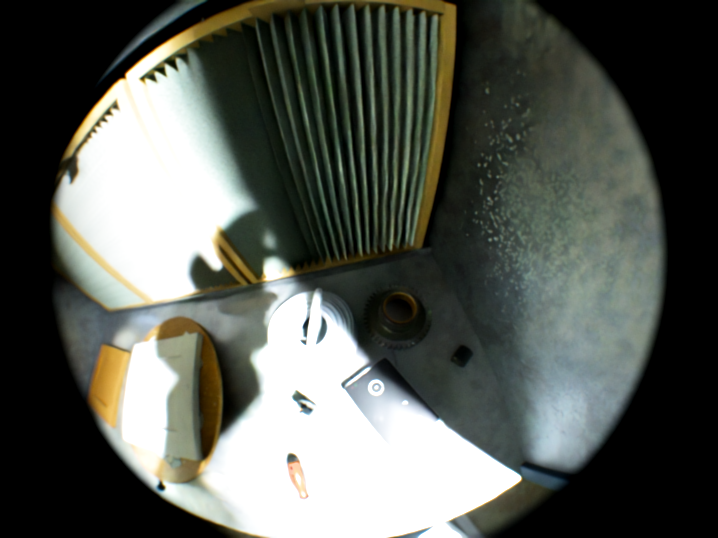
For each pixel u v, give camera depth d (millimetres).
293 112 186
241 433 197
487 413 196
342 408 240
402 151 270
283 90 174
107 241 186
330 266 424
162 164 163
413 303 311
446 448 173
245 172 226
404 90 194
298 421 223
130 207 175
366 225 370
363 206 342
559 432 80
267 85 164
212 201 251
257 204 290
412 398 227
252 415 223
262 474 148
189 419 159
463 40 124
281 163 238
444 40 123
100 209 141
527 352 169
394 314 352
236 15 66
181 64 85
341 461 177
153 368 211
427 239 451
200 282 383
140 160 141
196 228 257
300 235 367
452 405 221
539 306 153
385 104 200
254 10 63
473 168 229
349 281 416
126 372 215
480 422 189
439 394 238
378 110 219
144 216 201
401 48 149
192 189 210
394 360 290
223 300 399
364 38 132
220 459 151
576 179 86
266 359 300
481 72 135
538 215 141
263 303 389
